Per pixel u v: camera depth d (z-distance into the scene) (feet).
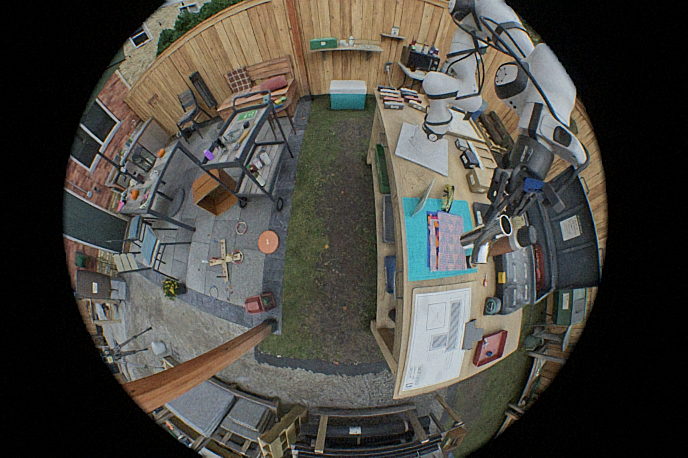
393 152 2.283
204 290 4.205
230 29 2.843
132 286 3.987
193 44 2.699
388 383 3.013
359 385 3.064
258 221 5.001
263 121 3.365
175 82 4.169
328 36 4.077
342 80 5.988
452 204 1.942
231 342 2.084
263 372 3.241
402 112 2.663
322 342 3.657
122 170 2.334
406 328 1.461
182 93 4.924
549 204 0.277
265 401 2.540
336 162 5.621
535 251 2.789
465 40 0.627
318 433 1.609
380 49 3.973
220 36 2.984
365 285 4.186
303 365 3.377
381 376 3.128
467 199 1.960
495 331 1.214
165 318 3.638
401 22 3.012
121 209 2.988
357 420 2.428
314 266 4.408
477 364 0.998
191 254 4.676
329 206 5.047
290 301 4.089
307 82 6.201
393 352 1.795
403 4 2.164
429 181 2.085
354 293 4.125
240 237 4.838
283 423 1.815
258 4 2.103
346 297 4.099
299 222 4.907
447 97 1.247
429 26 2.796
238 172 5.797
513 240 1.085
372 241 4.600
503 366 2.227
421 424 1.548
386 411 2.348
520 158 0.395
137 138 4.641
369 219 4.837
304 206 5.082
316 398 2.900
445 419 1.811
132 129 4.487
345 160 5.639
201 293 4.163
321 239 4.694
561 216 1.817
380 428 1.756
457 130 2.449
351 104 6.501
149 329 3.133
